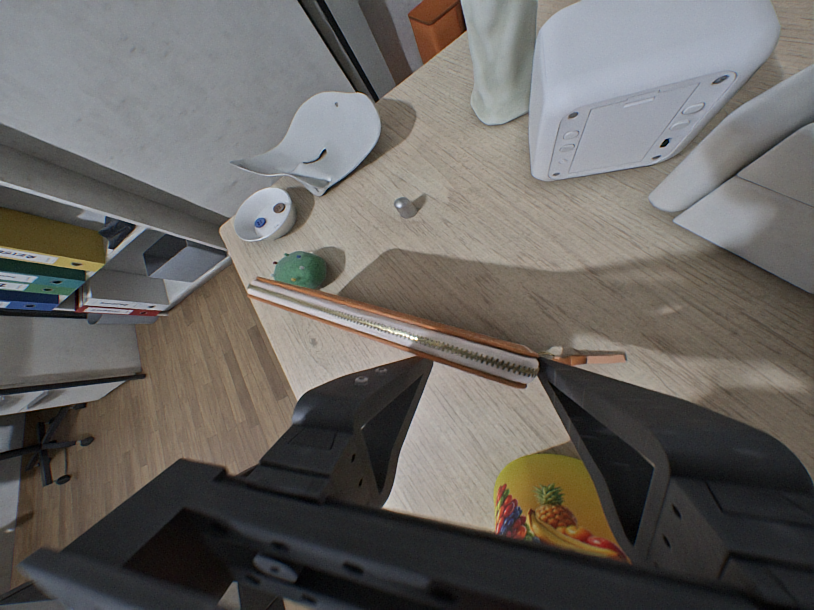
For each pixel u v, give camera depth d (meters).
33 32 0.638
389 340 0.120
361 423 0.070
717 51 0.104
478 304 0.196
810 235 0.110
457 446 0.176
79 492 1.504
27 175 0.837
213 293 1.518
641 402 0.064
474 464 0.170
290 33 0.837
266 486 0.055
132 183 1.121
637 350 0.153
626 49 0.116
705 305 0.147
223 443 1.189
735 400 0.133
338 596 0.051
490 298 0.194
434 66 0.282
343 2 0.846
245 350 1.294
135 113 0.844
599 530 0.099
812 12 0.164
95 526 0.050
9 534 1.530
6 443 1.755
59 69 0.703
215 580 0.057
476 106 0.230
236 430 1.180
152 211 1.157
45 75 0.701
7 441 1.764
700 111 0.127
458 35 0.994
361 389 0.079
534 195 0.202
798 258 0.120
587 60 0.122
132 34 0.704
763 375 0.132
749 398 0.131
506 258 0.197
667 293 0.155
